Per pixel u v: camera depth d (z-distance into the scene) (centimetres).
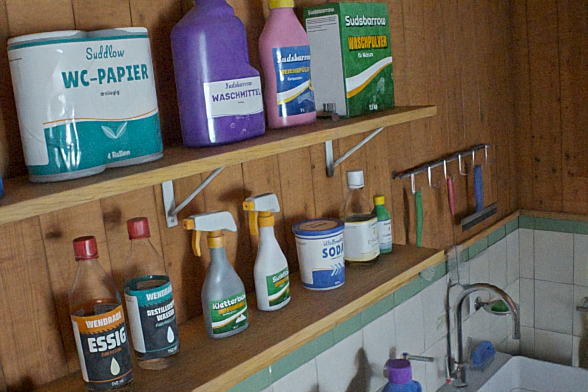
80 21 103.5
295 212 147.2
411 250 155.1
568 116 223.4
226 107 108.1
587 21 211.6
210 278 113.8
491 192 225.3
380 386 178.1
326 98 135.6
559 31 218.7
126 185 85.8
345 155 151.0
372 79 139.0
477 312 221.8
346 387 165.7
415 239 188.0
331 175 155.4
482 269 222.3
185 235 123.6
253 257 137.9
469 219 199.3
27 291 99.8
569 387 207.4
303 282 136.6
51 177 86.4
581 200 226.9
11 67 85.0
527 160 237.1
